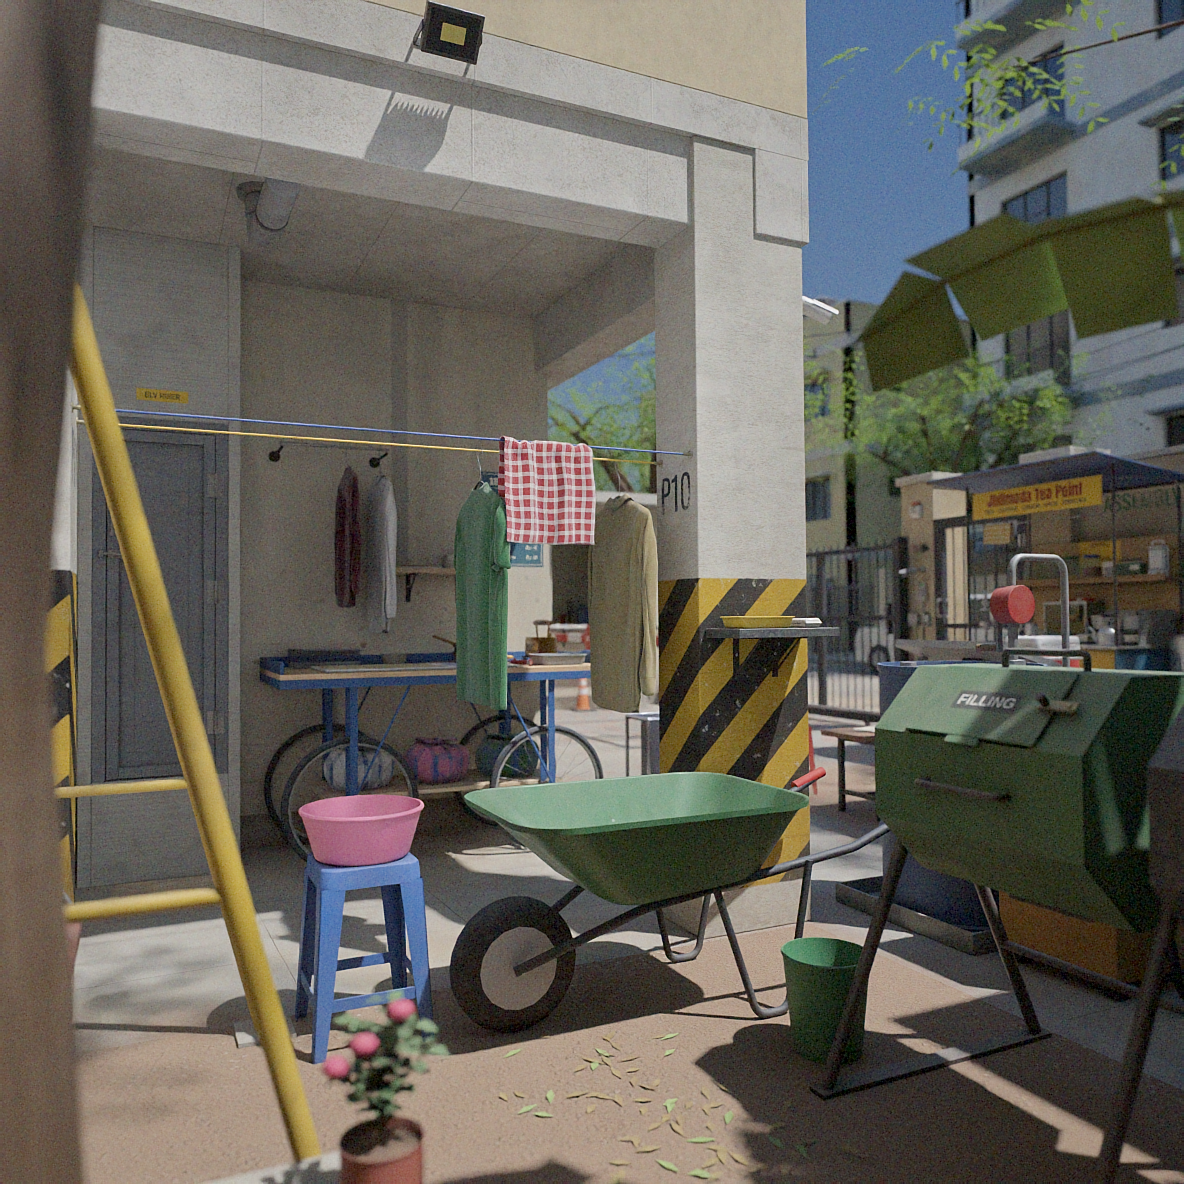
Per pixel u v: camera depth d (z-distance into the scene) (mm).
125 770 3912
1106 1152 1579
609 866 2339
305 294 4661
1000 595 3357
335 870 2355
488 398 5049
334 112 2731
